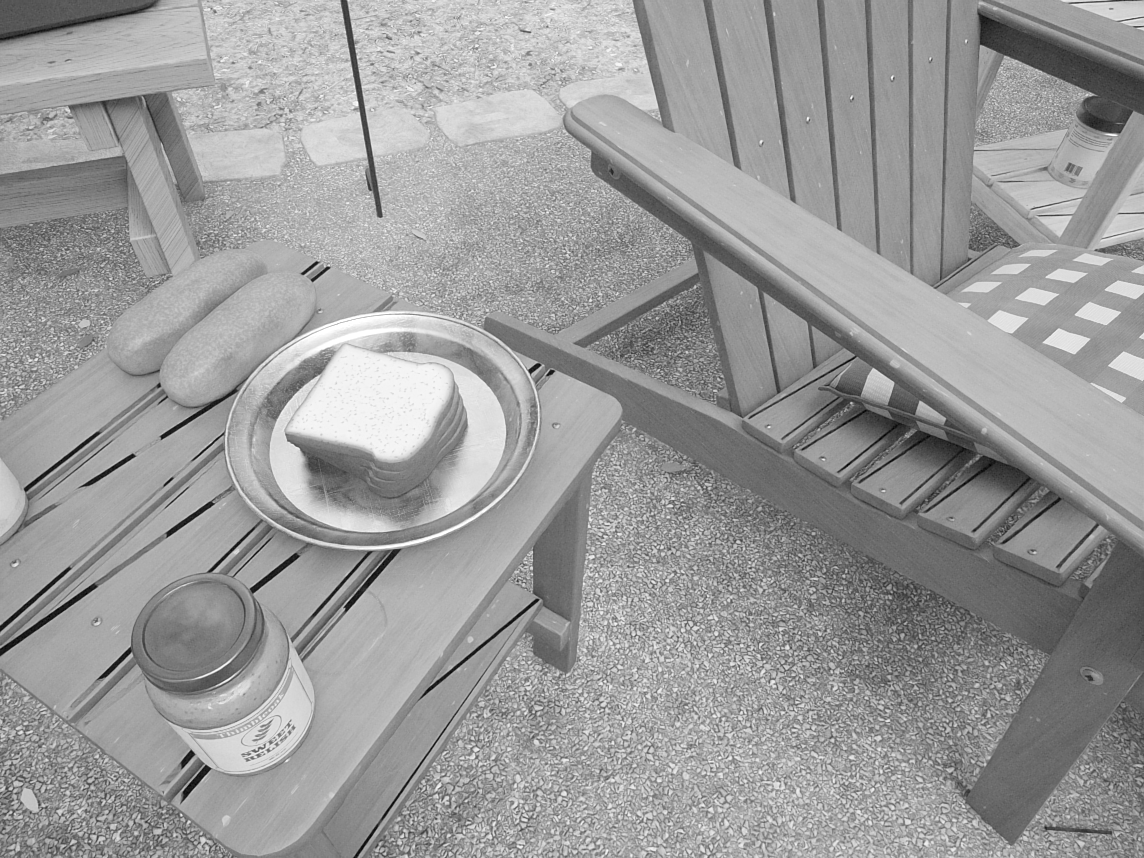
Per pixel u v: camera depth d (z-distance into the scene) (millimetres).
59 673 509
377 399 596
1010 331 836
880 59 942
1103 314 832
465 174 1667
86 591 545
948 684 1005
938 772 937
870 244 1030
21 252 1474
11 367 1296
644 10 737
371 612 541
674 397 1030
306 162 1679
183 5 1119
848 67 914
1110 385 755
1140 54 929
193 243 1259
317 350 667
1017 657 1030
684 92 787
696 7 767
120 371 672
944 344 617
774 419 932
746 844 884
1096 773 942
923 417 825
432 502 593
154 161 1121
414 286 1445
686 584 1083
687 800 911
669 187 744
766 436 918
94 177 1299
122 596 544
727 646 1029
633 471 1199
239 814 460
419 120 1795
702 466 1208
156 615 407
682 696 986
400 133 1748
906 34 957
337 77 1904
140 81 1024
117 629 529
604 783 920
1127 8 1171
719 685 996
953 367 602
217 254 710
